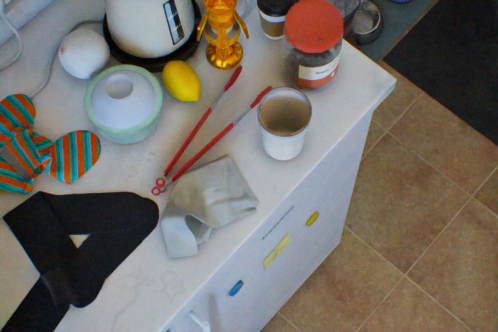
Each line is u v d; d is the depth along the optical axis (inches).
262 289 72.38
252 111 58.28
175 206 55.28
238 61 59.73
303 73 56.23
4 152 57.07
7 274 54.03
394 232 91.93
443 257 90.74
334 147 57.42
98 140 57.51
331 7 54.50
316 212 68.60
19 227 54.91
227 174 55.95
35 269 54.13
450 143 95.96
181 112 58.34
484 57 100.15
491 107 97.56
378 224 92.32
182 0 56.01
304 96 53.30
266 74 59.39
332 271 90.35
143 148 57.32
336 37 53.58
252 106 57.63
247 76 59.36
